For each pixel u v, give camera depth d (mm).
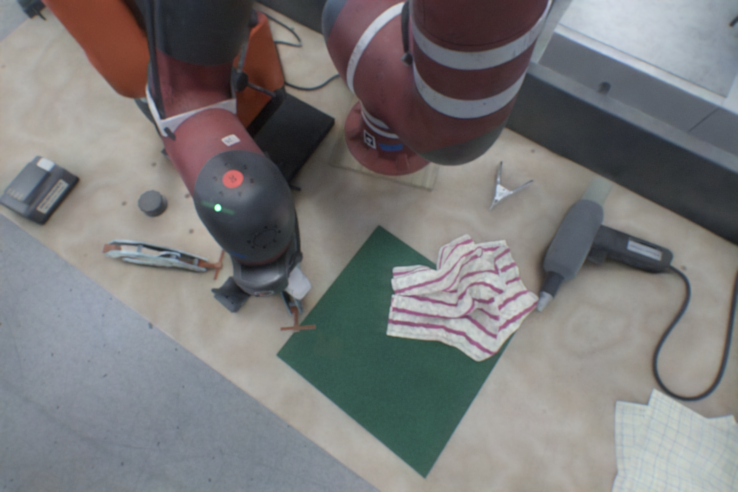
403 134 512
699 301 766
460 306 724
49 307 1630
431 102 400
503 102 388
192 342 749
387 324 754
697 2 870
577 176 854
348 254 802
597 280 781
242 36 397
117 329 1599
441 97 379
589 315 759
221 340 750
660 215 823
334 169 864
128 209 837
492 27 285
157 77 368
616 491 663
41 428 1485
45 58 968
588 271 787
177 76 400
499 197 835
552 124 810
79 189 853
